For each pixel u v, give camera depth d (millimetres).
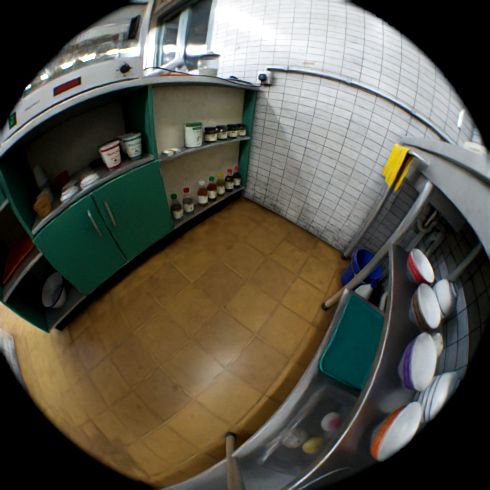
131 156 500
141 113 439
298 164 895
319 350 416
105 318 575
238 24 363
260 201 1270
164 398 396
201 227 1063
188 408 385
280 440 202
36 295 351
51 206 297
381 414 76
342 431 81
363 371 334
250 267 887
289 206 1121
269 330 660
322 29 213
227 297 759
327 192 875
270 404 423
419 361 109
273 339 632
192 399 418
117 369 426
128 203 553
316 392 315
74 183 394
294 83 573
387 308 229
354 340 423
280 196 1123
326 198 901
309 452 136
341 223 917
